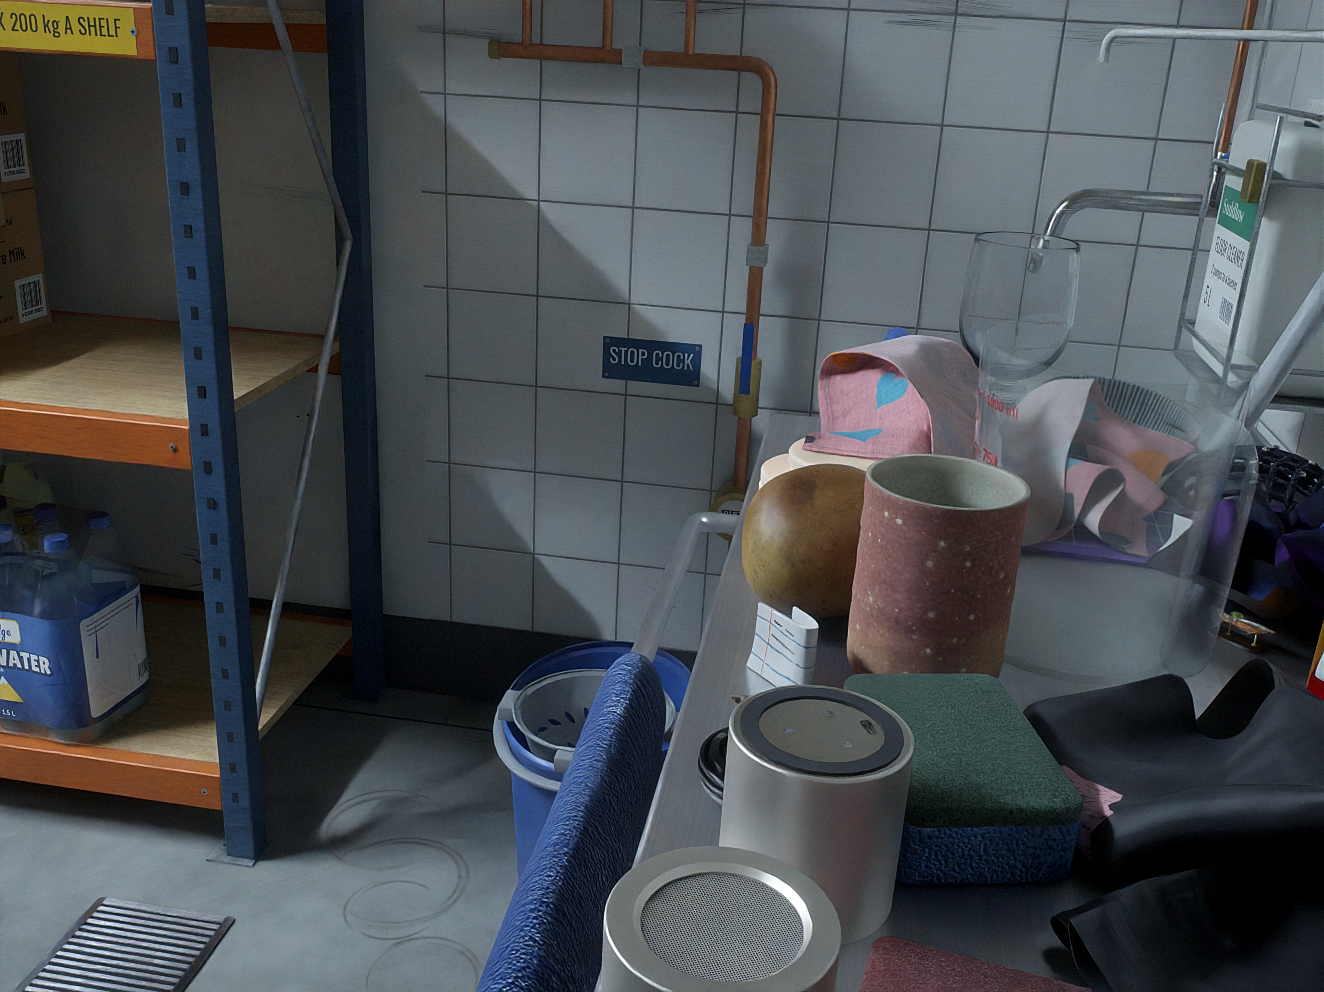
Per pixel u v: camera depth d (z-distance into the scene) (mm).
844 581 584
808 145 1865
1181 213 1488
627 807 574
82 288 2141
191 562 2294
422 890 1789
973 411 772
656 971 299
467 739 2164
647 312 1993
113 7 1430
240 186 2032
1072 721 506
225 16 1587
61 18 1444
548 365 2051
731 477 2065
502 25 1878
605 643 1958
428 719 2219
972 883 434
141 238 2092
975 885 436
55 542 1749
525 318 2029
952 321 1919
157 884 1772
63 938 1657
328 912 1736
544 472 2117
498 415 2095
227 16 1591
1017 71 1784
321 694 2280
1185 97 1760
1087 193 1497
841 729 409
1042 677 580
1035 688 570
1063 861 434
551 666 1903
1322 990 383
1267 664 524
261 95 1975
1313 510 715
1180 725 522
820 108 1845
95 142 2047
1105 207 1501
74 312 2133
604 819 547
